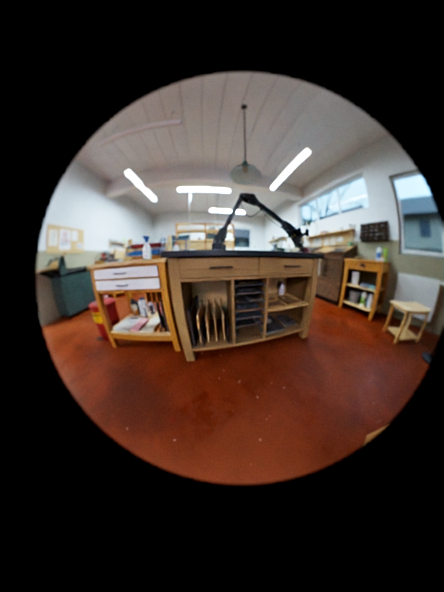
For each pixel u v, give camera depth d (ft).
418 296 1.946
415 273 2.200
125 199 7.983
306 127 3.051
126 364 1.900
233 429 1.059
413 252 2.260
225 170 7.525
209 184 7.900
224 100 1.903
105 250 6.272
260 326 3.212
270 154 5.774
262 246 19.786
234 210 2.716
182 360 2.540
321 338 3.283
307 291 3.271
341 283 5.459
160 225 15.040
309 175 7.378
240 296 3.262
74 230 3.091
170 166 6.185
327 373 1.958
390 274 3.579
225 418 1.254
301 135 3.714
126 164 4.258
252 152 5.701
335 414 0.979
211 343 2.796
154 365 2.178
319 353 2.656
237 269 2.472
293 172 7.415
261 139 4.523
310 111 1.954
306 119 2.525
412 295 2.266
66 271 2.349
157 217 14.663
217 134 4.103
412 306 1.722
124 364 1.873
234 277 2.490
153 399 1.319
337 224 6.660
